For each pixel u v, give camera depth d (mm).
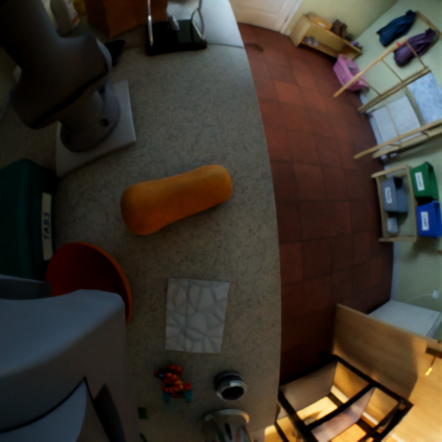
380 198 1426
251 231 246
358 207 1427
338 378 1113
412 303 1222
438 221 923
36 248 143
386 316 1230
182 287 222
